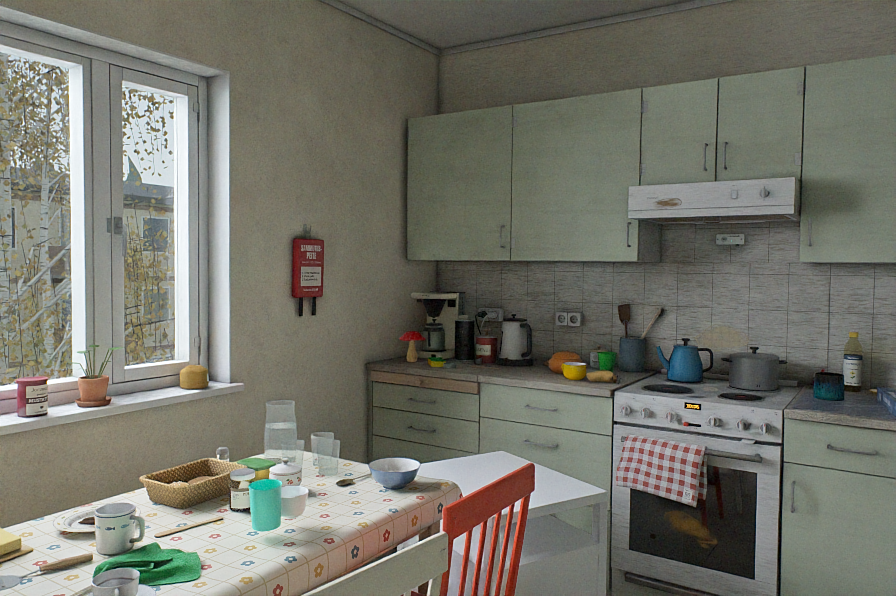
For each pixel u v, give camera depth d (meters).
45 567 1.429
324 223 3.118
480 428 3.062
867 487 2.270
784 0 2.901
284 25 2.884
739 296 3.021
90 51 2.331
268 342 2.864
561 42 3.443
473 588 1.611
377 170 3.419
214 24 2.595
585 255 3.058
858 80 2.483
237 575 1.412
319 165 3.080
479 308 3.686
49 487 2.143
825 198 2.549
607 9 3.204
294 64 2.937
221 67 2.627
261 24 2.782
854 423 2.268
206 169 2.728
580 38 3.389
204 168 2.720
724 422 2.503
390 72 3.481
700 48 3.087
